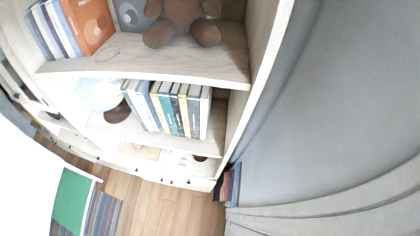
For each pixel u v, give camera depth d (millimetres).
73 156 1759
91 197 1465
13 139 474
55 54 332
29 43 267
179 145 621
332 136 290
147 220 1394
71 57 340
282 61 541
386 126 128
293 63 534
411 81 65
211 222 1405
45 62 360
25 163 564
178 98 429
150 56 314
